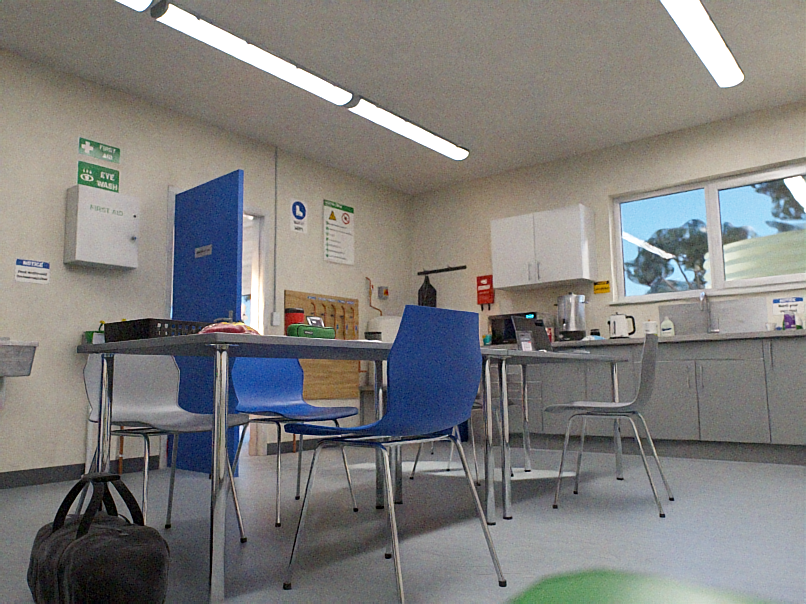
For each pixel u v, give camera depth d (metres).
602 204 5.862
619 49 4.145
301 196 5.952
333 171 6.320
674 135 5.516
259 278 5.536
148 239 4.709
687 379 4.692
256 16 3.715
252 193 5.503
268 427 5.417
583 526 2.640
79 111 4.396
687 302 5.330
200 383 4.445
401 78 4.492
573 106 4.994
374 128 5.368
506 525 2.673
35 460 3.989
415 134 5.323
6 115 4.035
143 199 4.707
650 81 4.597
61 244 4.223
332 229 6.217
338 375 6.099
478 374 1.973
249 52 3.985
